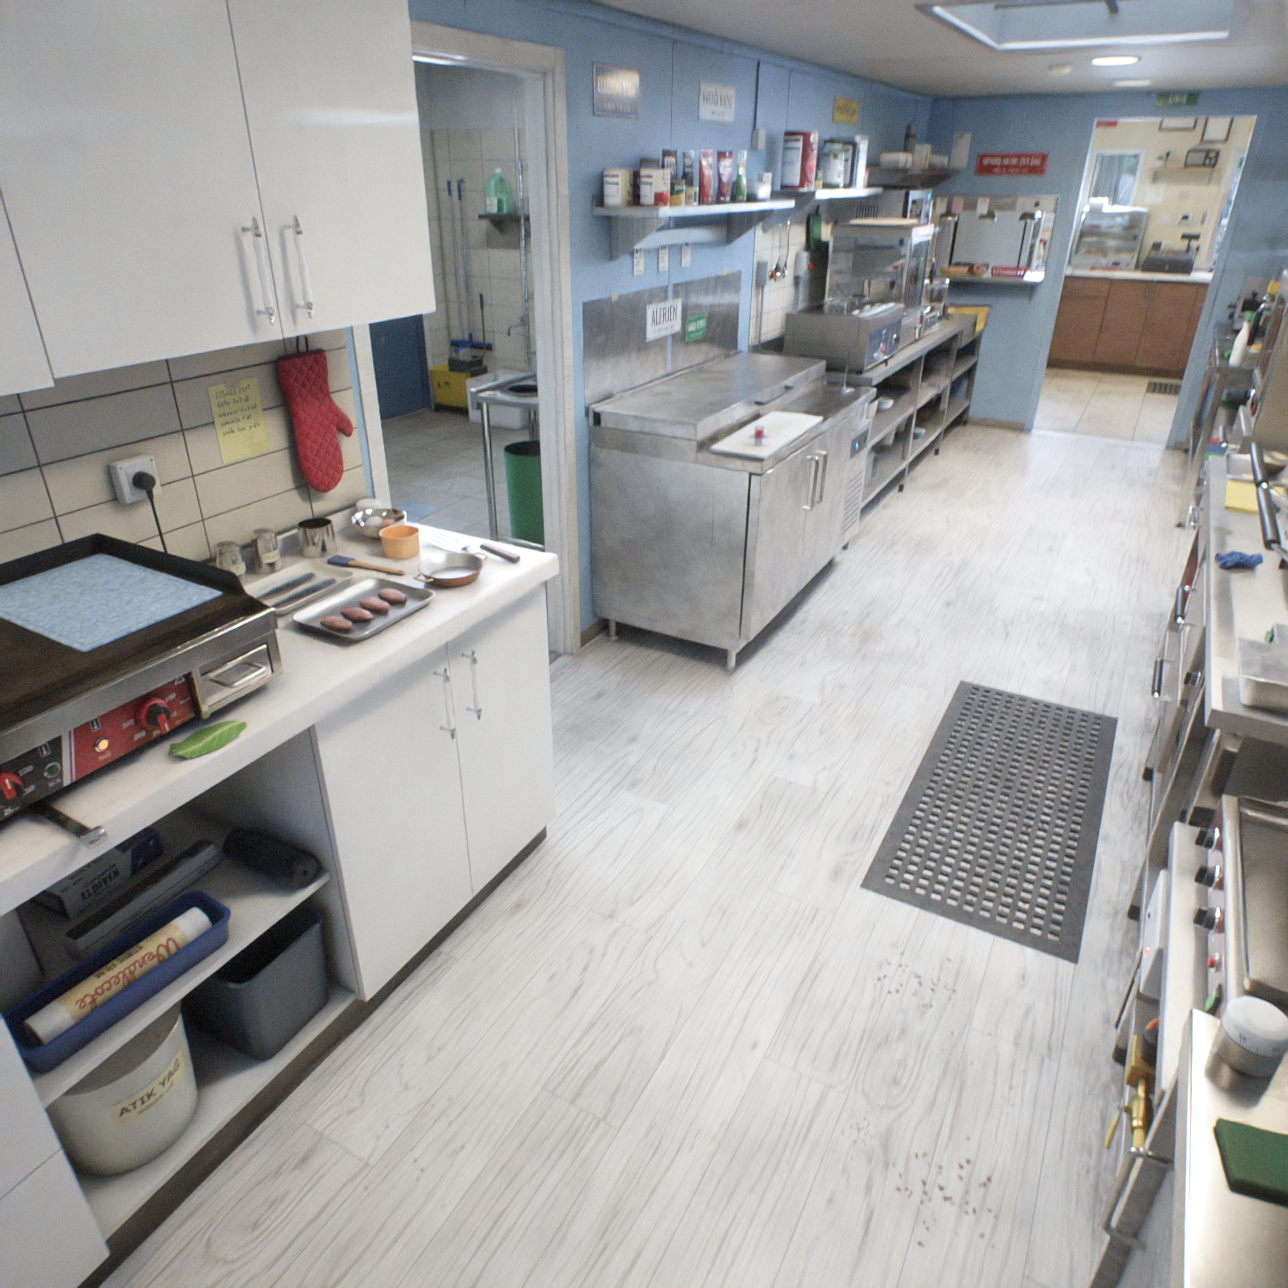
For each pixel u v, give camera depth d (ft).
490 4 7.988
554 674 11.471
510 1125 6.051
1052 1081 6.364
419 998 6.974
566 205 9.568
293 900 5.854
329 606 6.299
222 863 6.160
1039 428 22.659
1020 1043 6.640
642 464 10.780
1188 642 7.726
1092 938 7.556
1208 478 9.729
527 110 9.202
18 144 4.197
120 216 4.668
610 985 7.095
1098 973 7.225
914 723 10.492
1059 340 29.049
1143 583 14.112
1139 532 16.119
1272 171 18.169
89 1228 4.870
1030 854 8.435
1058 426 22.848
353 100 5.751
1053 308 20.990
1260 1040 3.156
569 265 9.860
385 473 8.142
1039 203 19.999
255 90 5.157
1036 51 12.726
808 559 12.415
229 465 6.722
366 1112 6.129
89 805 4.361
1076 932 7.596
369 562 7.077
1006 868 8.263
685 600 11.260
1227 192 27.080
